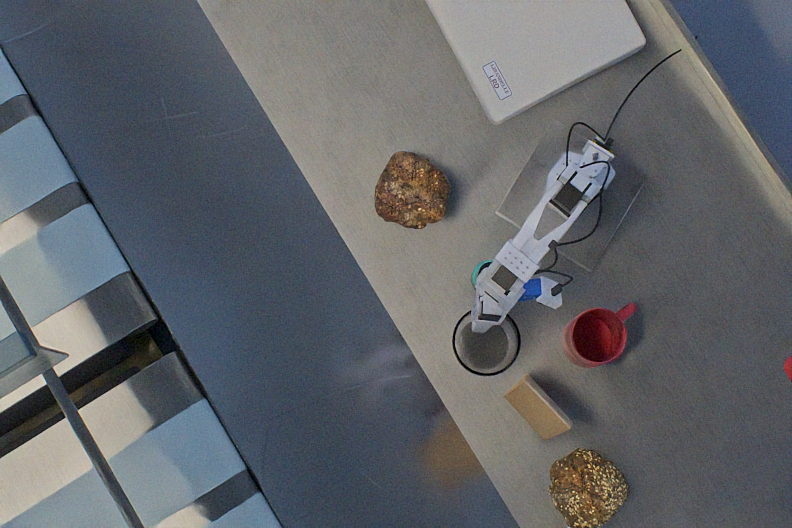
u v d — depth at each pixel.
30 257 1.634
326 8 1.873
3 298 1.438
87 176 1.670
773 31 2.508
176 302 1.656
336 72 1.859
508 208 1.816
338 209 1.829
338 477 1.663
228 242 1.730
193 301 1.668
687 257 1.822
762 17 2.512
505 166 1.840
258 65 1.859
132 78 1.765
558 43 1.844
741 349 1.803
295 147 1.842
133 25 1.802
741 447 1.782
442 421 1.775
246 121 1.826
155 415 1.608
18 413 1.634
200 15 1.865
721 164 1.842
